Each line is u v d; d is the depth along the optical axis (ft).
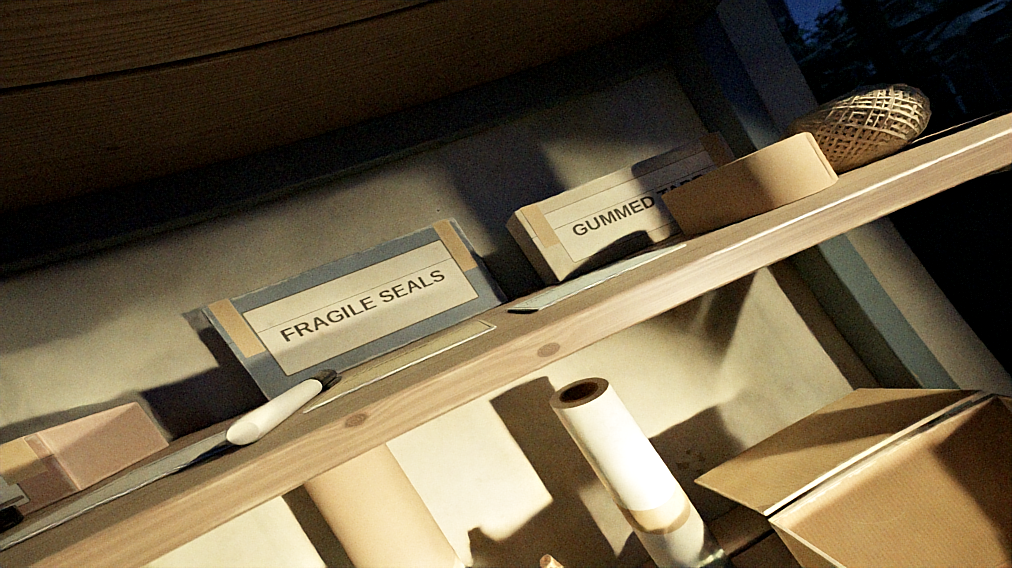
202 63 0.911
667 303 0.528
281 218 1.371
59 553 0.408
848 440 1.179
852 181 0.740
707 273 0.541
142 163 1.163
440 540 1.140
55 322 1.254
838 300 1.624
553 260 1.136
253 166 1.294
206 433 1.024
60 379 1.248
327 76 1.087
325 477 1.012
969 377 1.744
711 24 1.525
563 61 1.501
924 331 1.728
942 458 1.111
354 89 1.182
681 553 1.133
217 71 0.944
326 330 1.155
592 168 1.582
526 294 1.259
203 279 1.320
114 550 0.412
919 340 1.595
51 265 1.261
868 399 1.387
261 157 1.300
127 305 1.283
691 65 1.573
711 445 1.594
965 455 1.124
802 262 1.652
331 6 0.894
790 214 0.625
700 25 1.518
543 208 1.138
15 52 0.779
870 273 1.581
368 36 1.011
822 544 1.020
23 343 1.240
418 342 1.109
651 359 1.575
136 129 1.031
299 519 1.329
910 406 1.232
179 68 0.904
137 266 1.294
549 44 1.385
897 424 1.161
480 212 1.492
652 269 0.625
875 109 0.901
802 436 1.317
